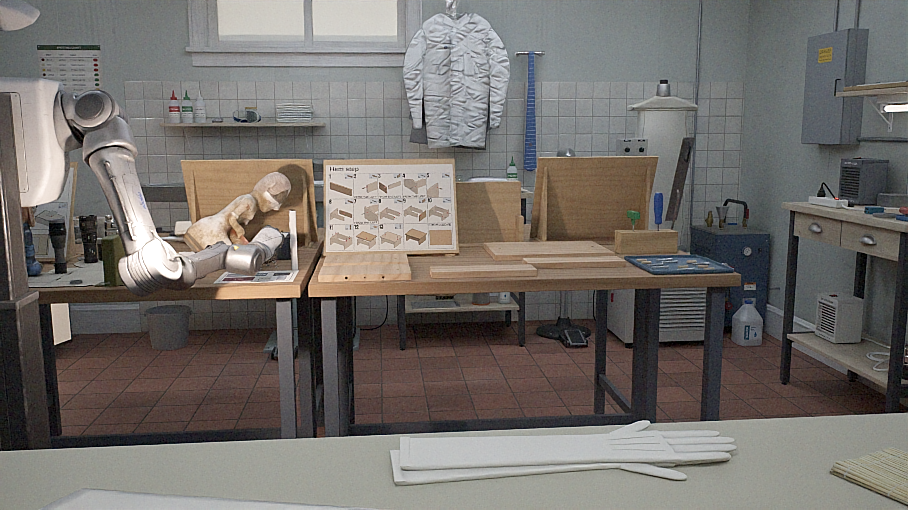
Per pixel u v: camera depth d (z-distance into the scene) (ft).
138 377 13.056
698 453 3.010
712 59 16.320
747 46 16.345
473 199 9.043
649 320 8.925
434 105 14.947
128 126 5.798
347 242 8.174
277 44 15.639
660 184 14.834
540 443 3.110
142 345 15.001
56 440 8.892
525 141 15.915
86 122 5.642
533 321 16.725
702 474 2.929
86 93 5.723
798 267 14.527
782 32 14.930
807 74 13.457
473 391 12.279
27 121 5.454
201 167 8.574
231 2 15.525
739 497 2.745
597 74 16.133
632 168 9.080
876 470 2.877
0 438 5.337
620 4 15.955
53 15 14.930
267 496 2.769
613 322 15.206
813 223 11.546
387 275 6.895
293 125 15.053
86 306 15.822
